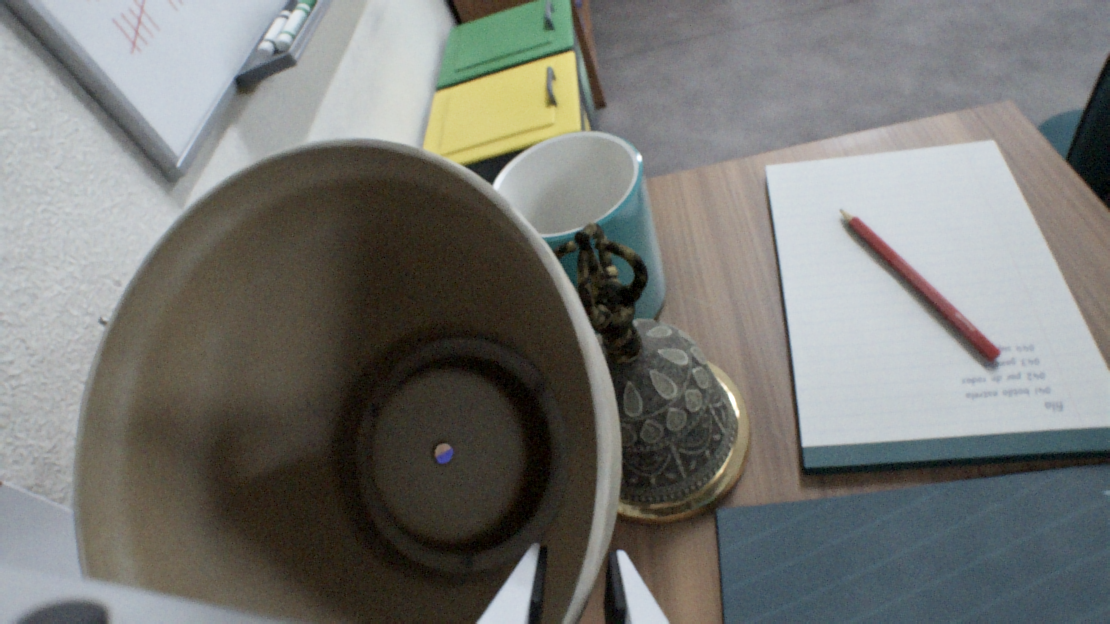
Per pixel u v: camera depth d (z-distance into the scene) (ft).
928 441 0.863
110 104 1.574
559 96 3.636
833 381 0.976
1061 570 0.721
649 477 0.898
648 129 5.486
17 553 0.838
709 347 1.120
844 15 5.724
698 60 5.935
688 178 1.404
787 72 5.416
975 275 1.003
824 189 1.226
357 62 3.265
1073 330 0.887
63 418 1.324
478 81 4.059
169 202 1.795
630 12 6.954
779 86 5.325
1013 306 0.946
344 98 3.053
